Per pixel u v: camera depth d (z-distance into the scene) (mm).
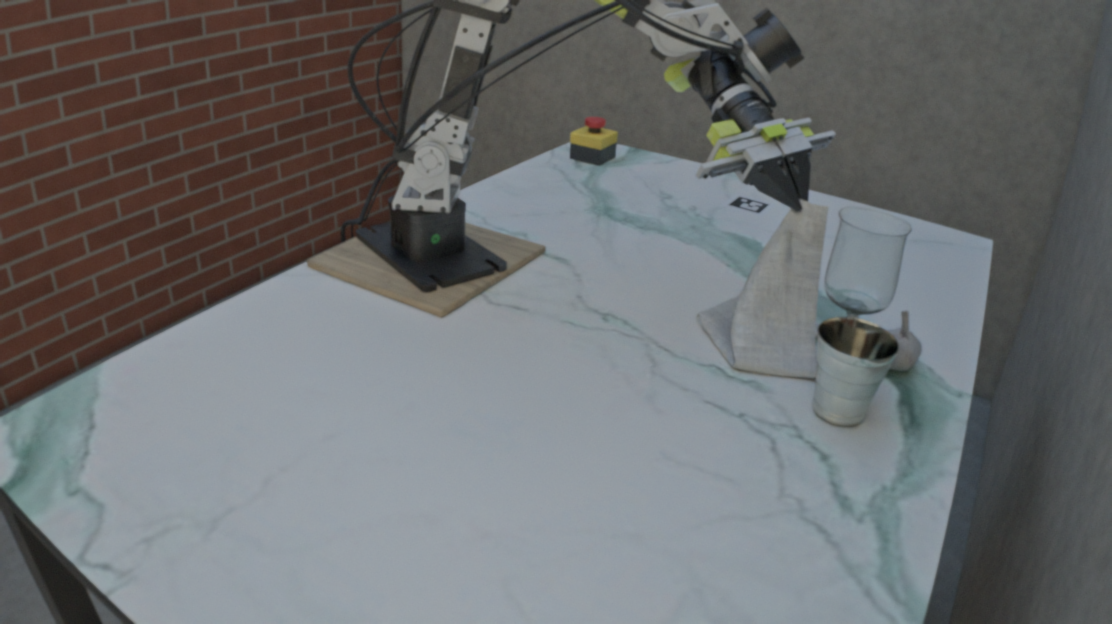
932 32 1926
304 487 666
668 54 892
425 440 735
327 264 1030
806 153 877
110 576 551
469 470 700
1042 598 832
